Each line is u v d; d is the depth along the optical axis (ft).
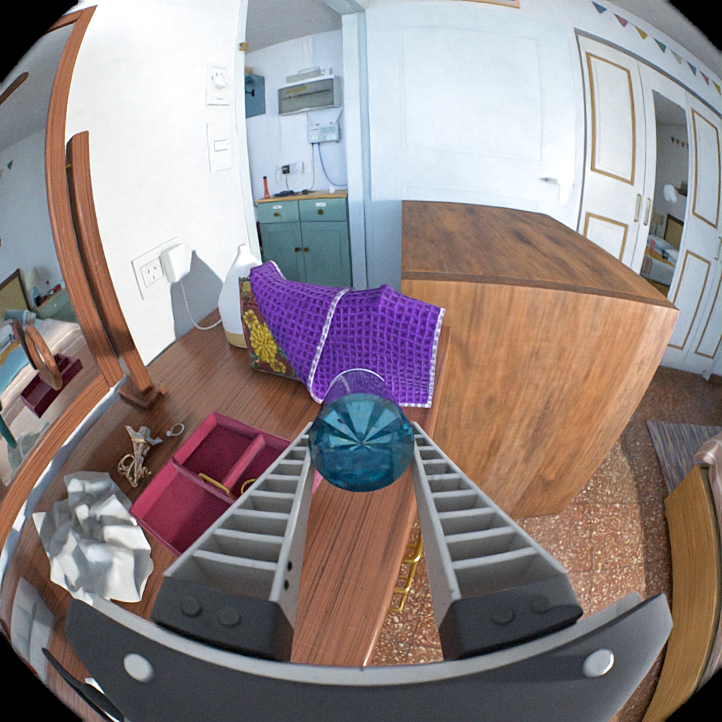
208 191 1.738
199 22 0.834
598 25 1.590
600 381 1.956
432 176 4.455
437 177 4.443
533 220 3.288
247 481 0.823
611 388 1.986
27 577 0.329
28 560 0.406
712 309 3.893
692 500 2.068
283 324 1.171
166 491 0.772
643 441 3.847
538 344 1.833
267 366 1.406
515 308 1.708
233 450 0.921
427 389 1.180
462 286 1.667
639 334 1.685
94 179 0.882
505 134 3.680
